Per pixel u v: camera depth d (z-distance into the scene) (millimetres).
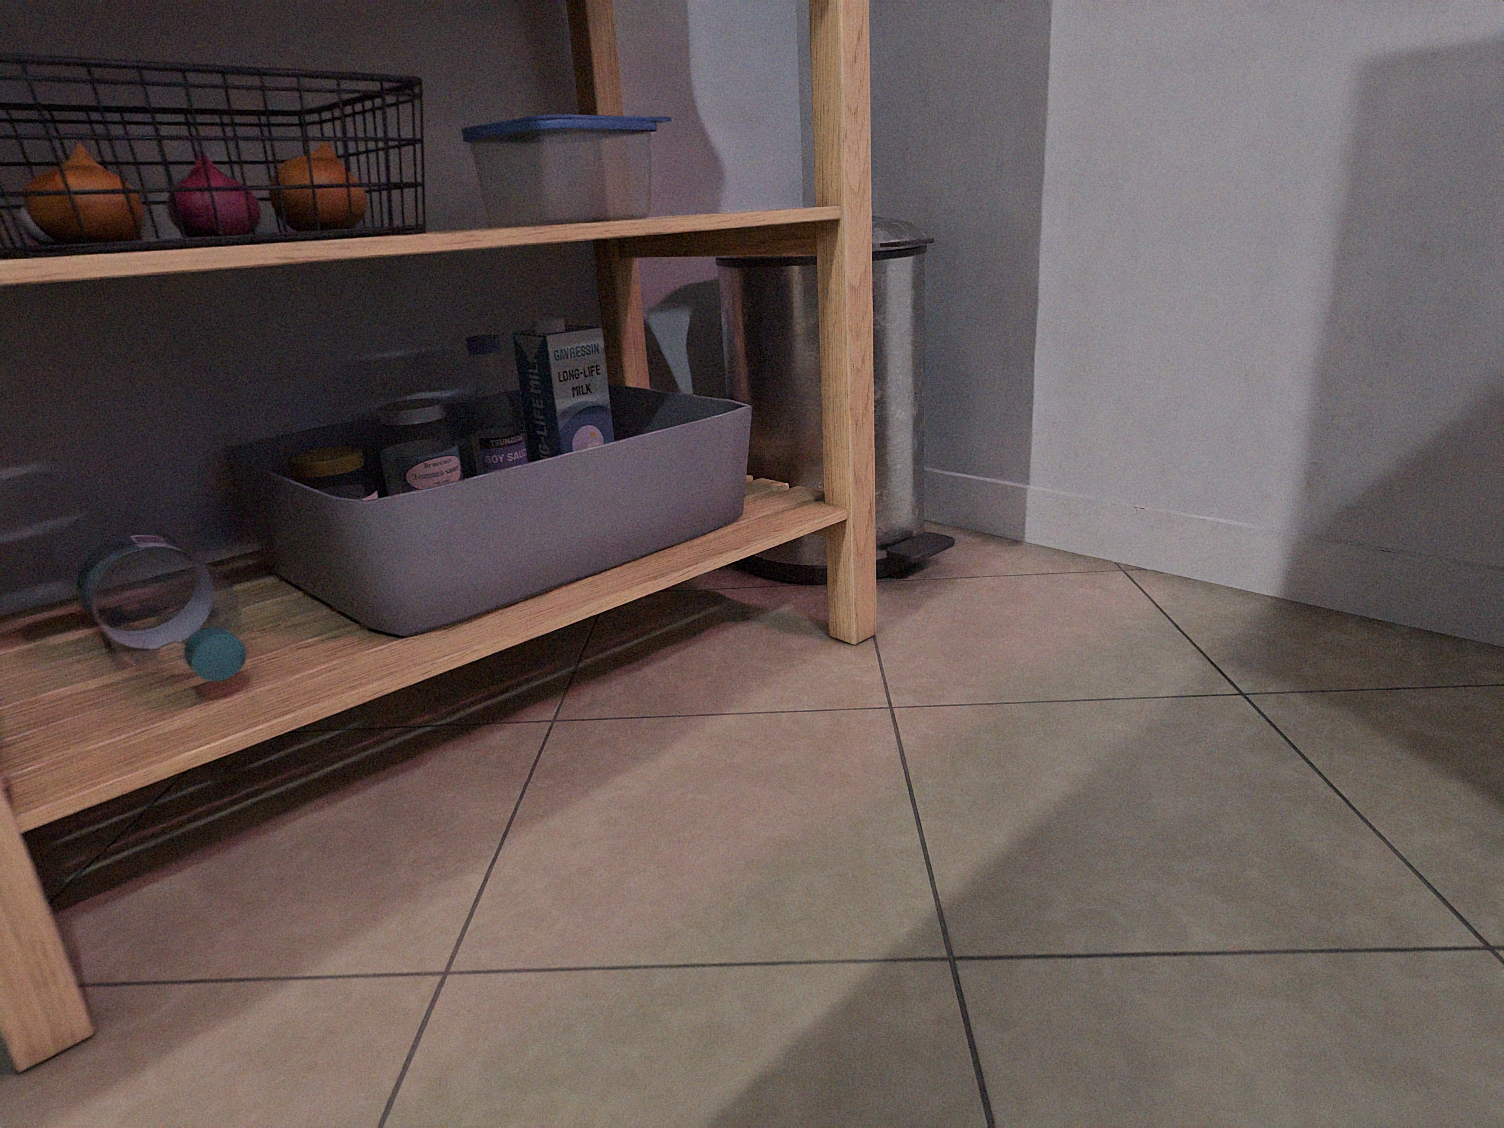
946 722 904
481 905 702
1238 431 1112
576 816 799
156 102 899
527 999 615
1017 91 1190
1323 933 628
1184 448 1162
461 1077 563
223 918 708
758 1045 570
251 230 656
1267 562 1123
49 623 859
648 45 1240
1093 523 1270
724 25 1315
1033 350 1271
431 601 763
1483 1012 564
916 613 1145
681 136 1305
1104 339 1196
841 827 763
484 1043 584
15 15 821
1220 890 671
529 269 1192
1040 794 788
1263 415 1088
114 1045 603
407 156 1063
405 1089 557
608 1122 529
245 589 907
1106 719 892
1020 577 1231
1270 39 985
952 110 1260
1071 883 686
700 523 948
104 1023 621
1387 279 969
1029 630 1082
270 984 642
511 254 1172
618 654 1089
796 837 754
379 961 656
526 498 793
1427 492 995
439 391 1146
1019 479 1341
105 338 910
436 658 726
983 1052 556
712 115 1333
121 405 930
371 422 1017
